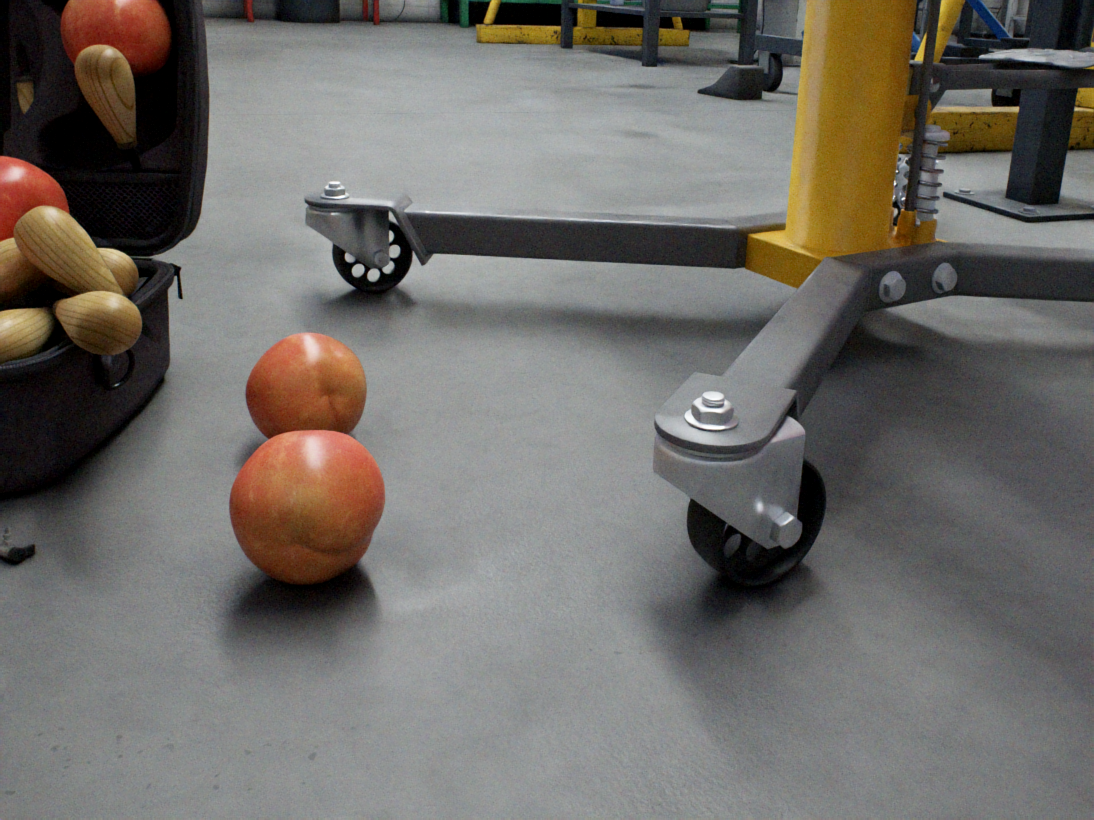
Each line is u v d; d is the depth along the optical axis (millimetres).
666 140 2264
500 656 522
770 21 4713
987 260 968
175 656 512
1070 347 1021
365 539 567
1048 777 456
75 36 812
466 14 6799
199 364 888
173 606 552
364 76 3386
